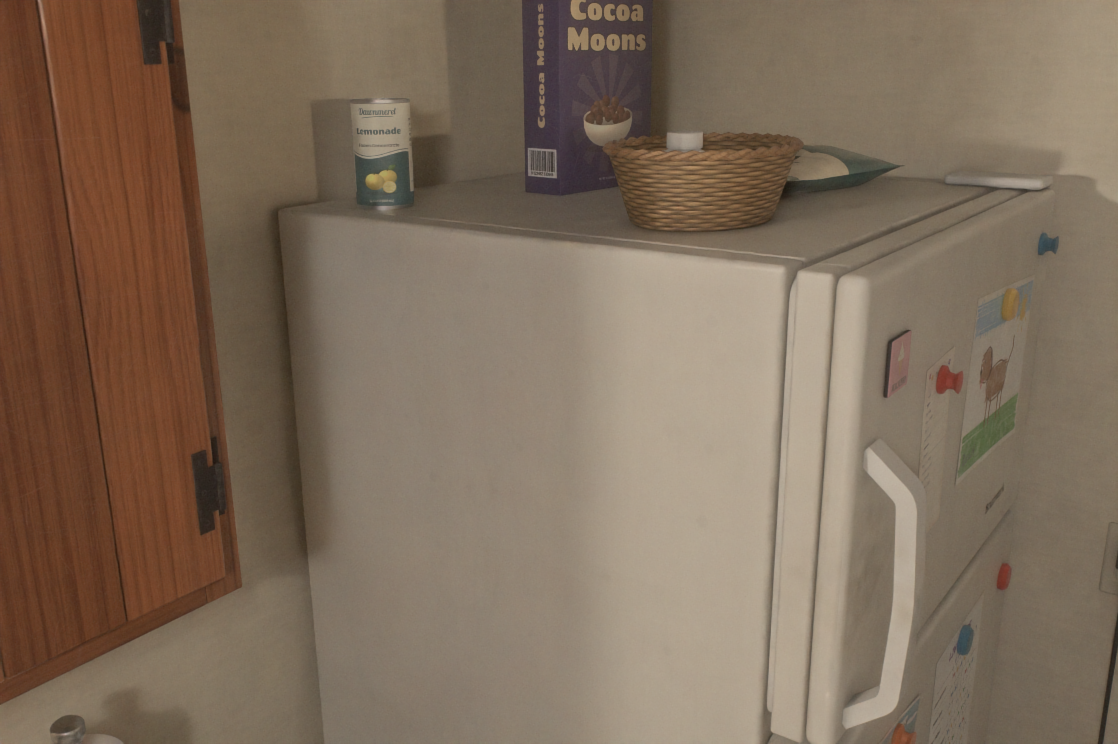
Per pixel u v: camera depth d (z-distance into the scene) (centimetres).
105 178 75.2
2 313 70.8
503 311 107.7
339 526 132.4
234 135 121.8
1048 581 162.5
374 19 136.4
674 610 103.9
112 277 76.9
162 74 77.5
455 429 115.9
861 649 99.4
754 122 172.7
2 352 71.2
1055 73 145.0
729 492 96.8
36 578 75.9
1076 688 163.9
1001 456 137.6
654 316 97.0
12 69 68.7
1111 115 142.2
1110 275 147.0
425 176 148.9
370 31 136.1
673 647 105.2
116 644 84.5
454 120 151.9
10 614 74.7
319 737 150.0
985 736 162.3
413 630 128.7
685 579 102.2
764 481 94.3
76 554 78.2
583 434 105.4
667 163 100.7
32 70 69.8
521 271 105.0
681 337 95.8
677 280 94.6
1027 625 166.1
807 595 94.5
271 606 138.4
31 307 72.3
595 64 133.9
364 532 129.8
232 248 124.2
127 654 121.5
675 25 176.8
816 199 128.2
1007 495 145.3
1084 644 161.6
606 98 136.8
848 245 99.3
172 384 82.5
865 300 85.0
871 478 93.2
